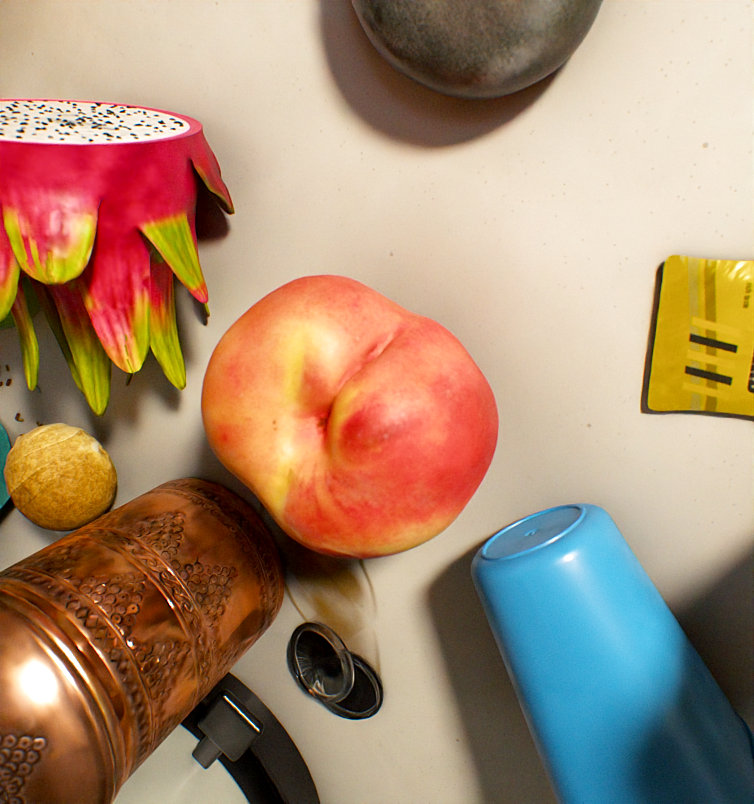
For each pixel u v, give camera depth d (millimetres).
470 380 173
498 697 258
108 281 204
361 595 272
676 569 212
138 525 247
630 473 210
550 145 193
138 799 268
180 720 234
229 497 281
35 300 270
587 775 182
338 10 208
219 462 286
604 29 178
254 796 297
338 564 273
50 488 278
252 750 298
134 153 186
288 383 171
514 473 227
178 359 251
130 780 273
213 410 180
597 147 187
